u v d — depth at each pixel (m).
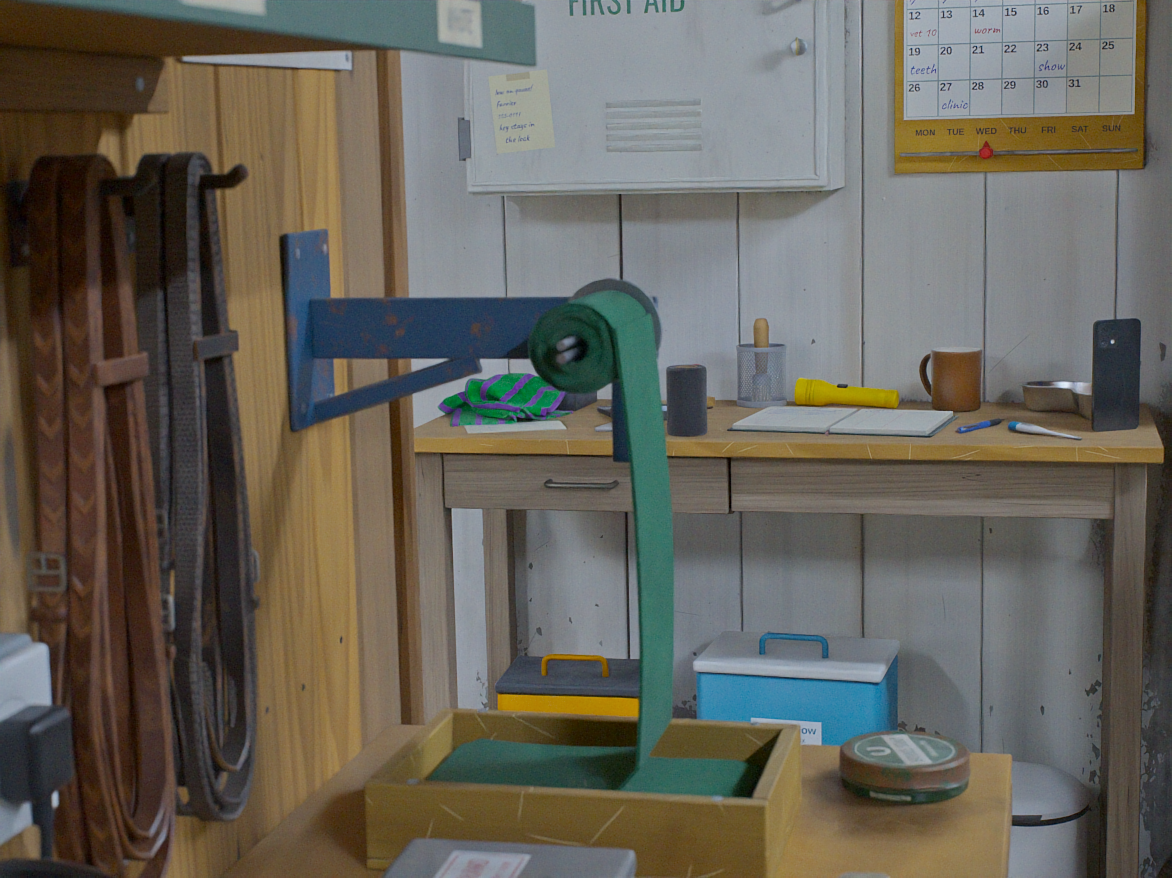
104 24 0.833
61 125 1.060
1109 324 2.796
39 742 0.897
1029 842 2.908
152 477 1.051
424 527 2.969
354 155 1.502
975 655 3.228
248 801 1.321
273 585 1.359
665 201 3.233
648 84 2.989
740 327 3.238
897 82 3.108
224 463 1.160
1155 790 3.193
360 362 1.521
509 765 1.348
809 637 3.034
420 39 0.884
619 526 3.335
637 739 1.261
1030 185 3.094
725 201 3.211
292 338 1.372
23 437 1.025
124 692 1.074
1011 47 3.059
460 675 3.445
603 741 1.397
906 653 3.254
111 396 1.035
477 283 3.329
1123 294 3.087
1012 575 3.194
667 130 2.993
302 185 1.402
